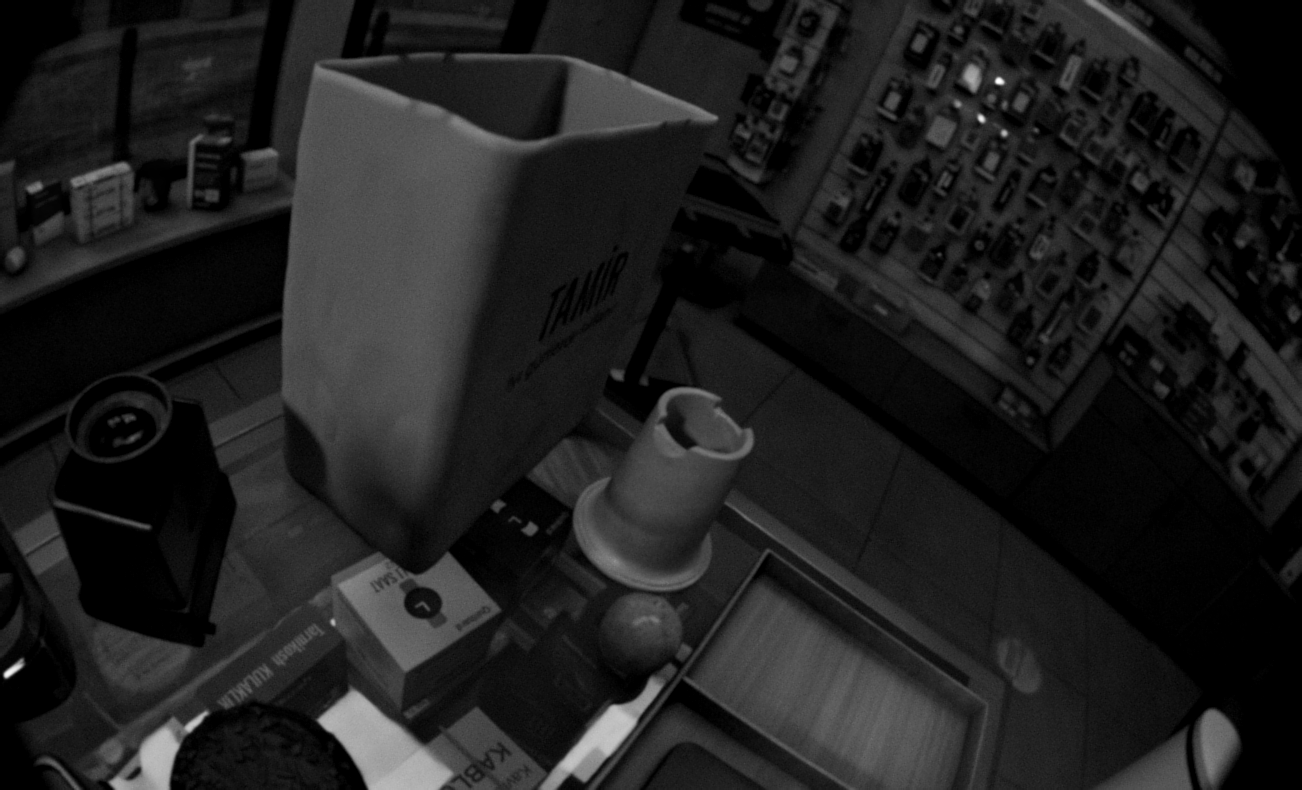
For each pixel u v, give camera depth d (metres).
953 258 2.497
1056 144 2.029
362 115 0.193
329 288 0.240
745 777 0.271
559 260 0.257
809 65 2.243
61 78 2.821
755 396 2.457
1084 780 1.416
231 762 0.184
